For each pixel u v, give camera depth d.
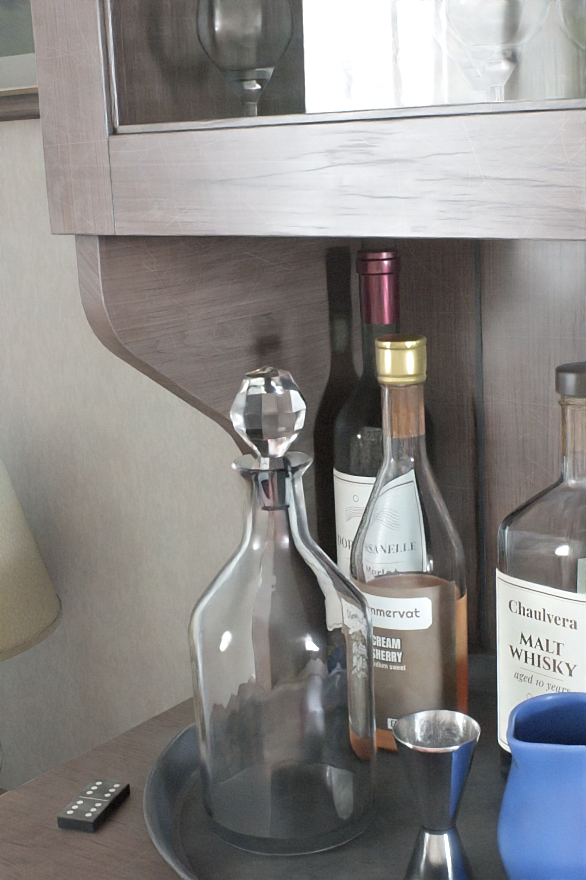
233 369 0.879
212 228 0.687
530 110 0.563
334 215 0.635
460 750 0.631
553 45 0.848
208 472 1.192
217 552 1.206
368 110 0.615
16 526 1.221
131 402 1.236
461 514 0.971
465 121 0.580
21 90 1.217
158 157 0.700
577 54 0.839
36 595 1.223
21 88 1.215
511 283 0.904
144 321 0.809
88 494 1.303
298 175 0.644
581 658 0.704
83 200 0.743
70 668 1.381
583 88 0.841
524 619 0.726
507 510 0.945
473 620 0.984
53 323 1.283
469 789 0.764
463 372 0.944
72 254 1.245
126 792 0.781
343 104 0.942
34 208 1.266
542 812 0.607
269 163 0.654
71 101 0.733
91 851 0.725
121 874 0.701
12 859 0.721
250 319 0.887
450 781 0.638
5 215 1.295
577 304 0.876
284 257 0.908
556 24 0.843
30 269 1.288
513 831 0.620
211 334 0.858
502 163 0.573
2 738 1.488
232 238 0.864
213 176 0.679
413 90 0.921
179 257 0.827
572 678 0.710
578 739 0.654
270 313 0.903
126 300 0.795
